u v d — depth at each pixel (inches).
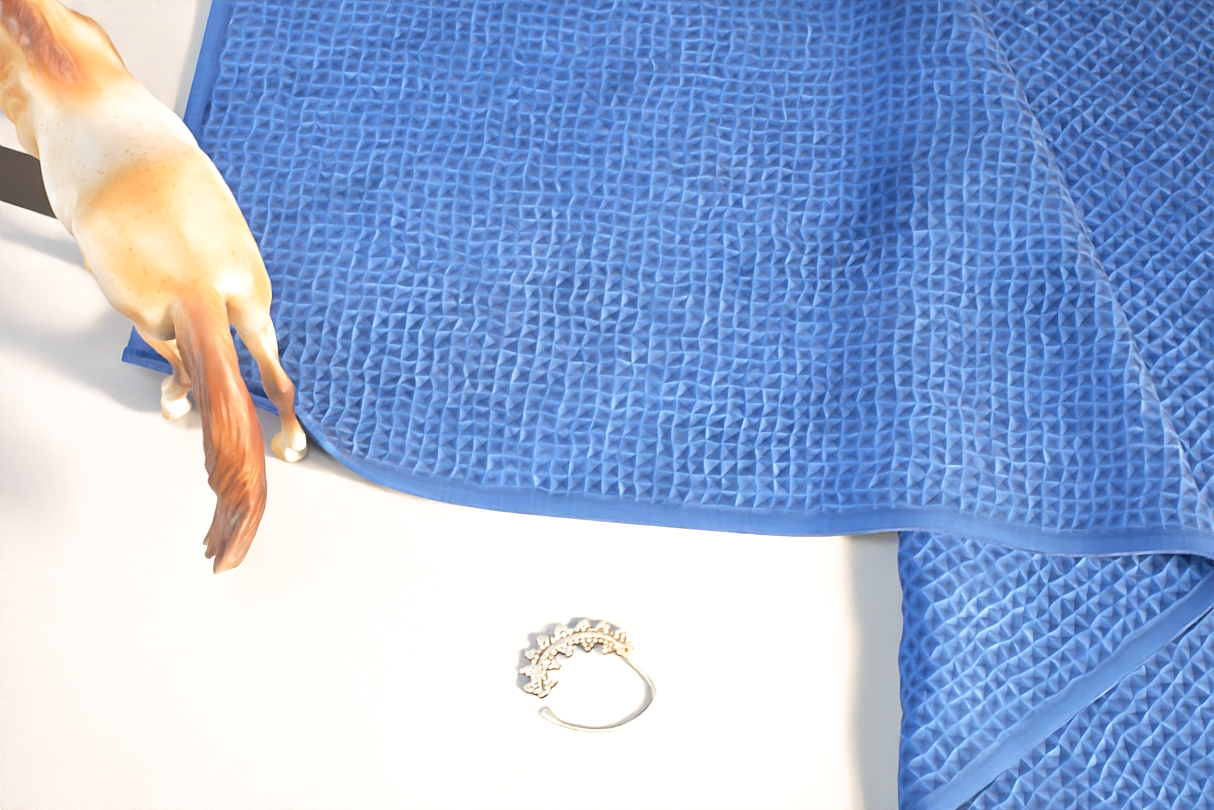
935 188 32.34
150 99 28.69
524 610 30.07
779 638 29.82
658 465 30.96
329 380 31.68
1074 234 31.90
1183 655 29.51
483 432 31.25
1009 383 31.24
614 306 32.17
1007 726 28.90
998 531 30.09
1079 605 29.78
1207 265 32.37
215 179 27.78
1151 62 34.11
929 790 28.28
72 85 28.27
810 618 29.95
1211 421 31.16
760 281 32.35
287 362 31.82
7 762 29.15
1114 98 33.80
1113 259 32.44
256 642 29.90
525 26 34.61
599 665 29.68
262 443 28.23
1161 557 30.06
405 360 31.81
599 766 29.01
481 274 32.47
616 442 31.14
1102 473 30.35
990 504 30.28
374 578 30.32
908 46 33.60
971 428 30.84
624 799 28.79
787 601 30.07
